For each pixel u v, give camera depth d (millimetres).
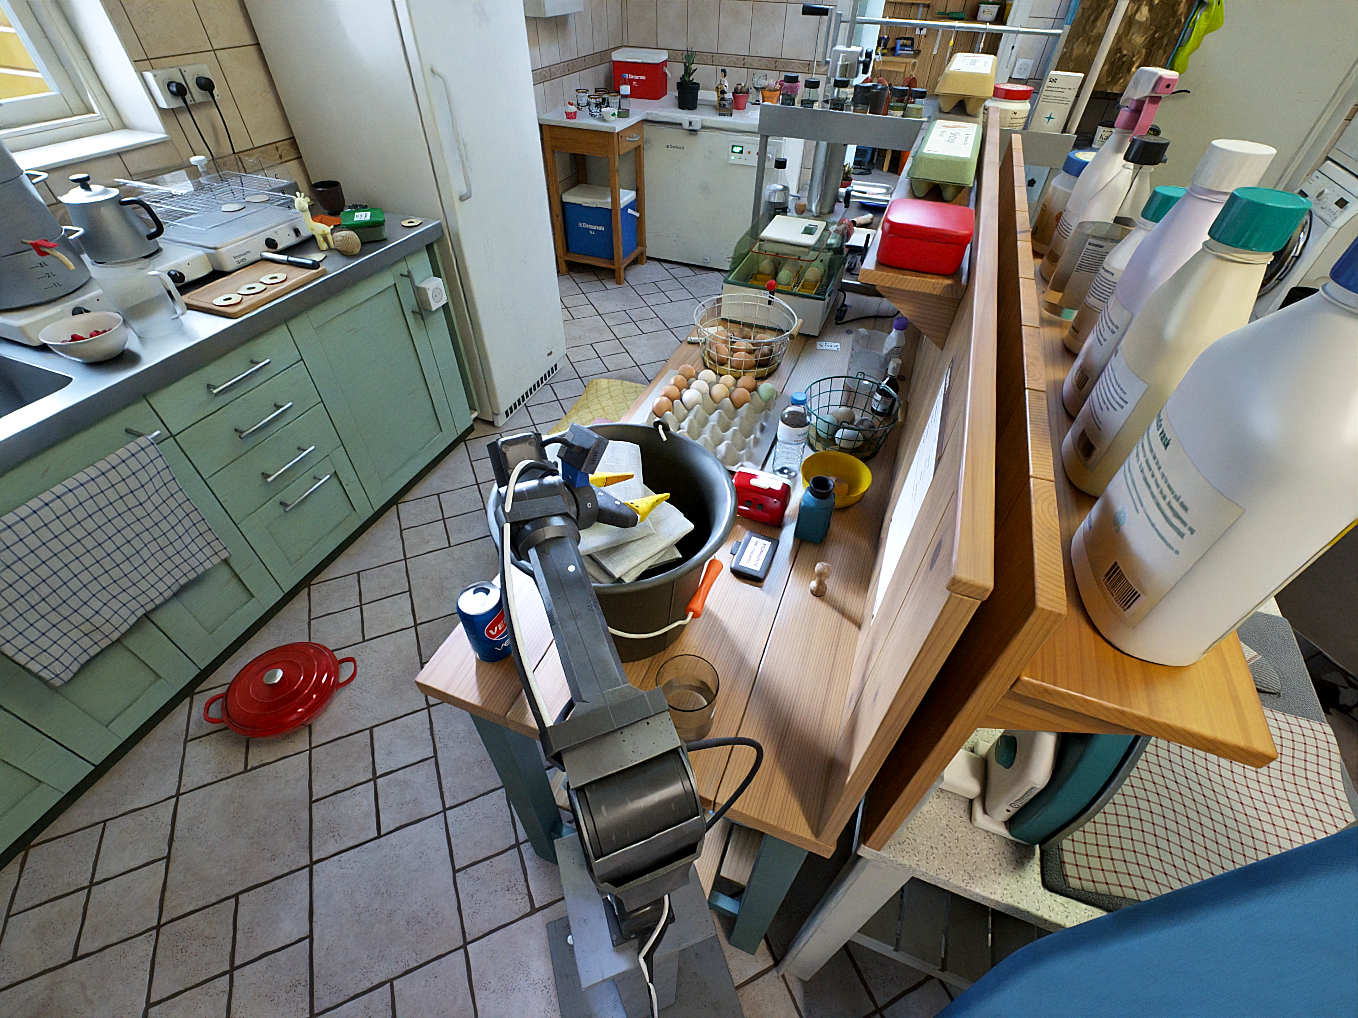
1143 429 477
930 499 573
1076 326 706
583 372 3060
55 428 1212
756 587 977
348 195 2159
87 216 1473
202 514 1474
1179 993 505
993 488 425
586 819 393
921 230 766
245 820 1508
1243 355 335
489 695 830
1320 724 771
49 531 1196
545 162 3500
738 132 3405
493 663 866
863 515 1103
